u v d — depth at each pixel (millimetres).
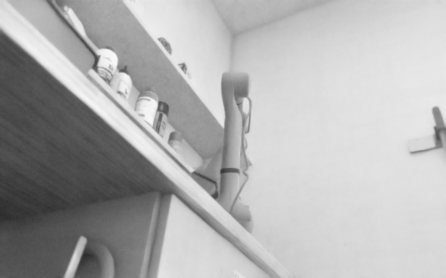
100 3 1193
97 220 618
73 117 464
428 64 1751
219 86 2198
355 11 2164
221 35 2391
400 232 1406
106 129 478
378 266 1376
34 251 586
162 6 1809
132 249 552
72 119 467
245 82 1030
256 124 2029
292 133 1886
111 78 1155
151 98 1289
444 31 1812
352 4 2207
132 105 1446
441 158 1488
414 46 1843
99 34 1290
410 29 1912
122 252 557
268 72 2211
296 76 2091
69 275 528
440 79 1681
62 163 551
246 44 2452
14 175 591
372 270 1378
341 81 1928
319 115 1872
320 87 1969
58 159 543
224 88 1033
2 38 374
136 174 559
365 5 2154
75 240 559
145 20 1652
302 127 1879
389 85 1784
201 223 648
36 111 461
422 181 1472
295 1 2346
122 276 533
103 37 1299
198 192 621
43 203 662
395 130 1643
